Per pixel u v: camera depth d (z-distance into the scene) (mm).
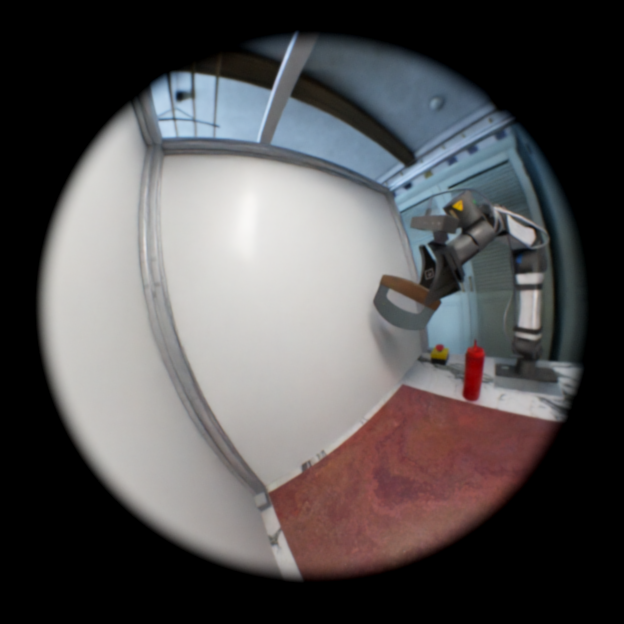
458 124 659
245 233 275
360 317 426
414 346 614
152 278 170
